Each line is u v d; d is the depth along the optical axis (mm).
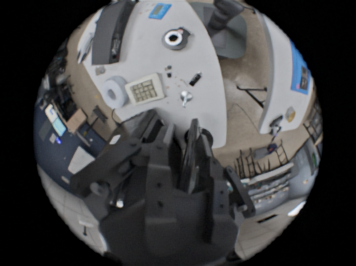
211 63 205
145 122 297
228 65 558
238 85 678
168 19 91
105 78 271
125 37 131
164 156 53
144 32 130
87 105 1262
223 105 316
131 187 179
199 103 335
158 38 155
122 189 147
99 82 285
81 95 1012
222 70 619
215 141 501
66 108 870
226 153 1716
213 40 270
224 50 308
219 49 314
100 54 122
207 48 167
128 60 217
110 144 290
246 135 1190
